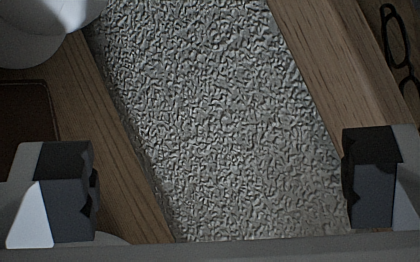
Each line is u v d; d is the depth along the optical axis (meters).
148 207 0.599
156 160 0.619
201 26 0.540
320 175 0.497
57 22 0.502
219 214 0.581
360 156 0.167
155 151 0.617
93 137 0.594
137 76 0.608
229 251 0.131
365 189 0.168
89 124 0.596
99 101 0.606
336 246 0.130
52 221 0.172
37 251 0.134
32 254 0.133
